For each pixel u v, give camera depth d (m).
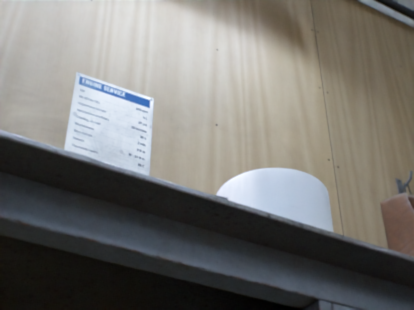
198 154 1.713
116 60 1.752
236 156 1.780
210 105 1.840
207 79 1.895
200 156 1.713
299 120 2.004
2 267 0.790
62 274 0.805
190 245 0.694
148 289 0.838
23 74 1.570
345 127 2.103
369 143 2.121
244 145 1.820
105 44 1.765
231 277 0.700
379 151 2.124
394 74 2.441
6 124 1.468
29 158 0.615
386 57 2.480
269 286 0.719
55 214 0.634
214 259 0.700
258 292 0.730
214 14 2.085
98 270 0.796
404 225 1.904
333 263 0.781
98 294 0.850
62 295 0.852
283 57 2.144
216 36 2.027
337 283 0.771
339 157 2.002
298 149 1.926
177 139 1.705
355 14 2.543
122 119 1.645
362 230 1.871
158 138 1.674
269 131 1.906
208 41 1.994
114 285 0.829
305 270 0.757
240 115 1.881
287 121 1.972
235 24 2.112
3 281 0.820
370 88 2.305
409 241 1.857
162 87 1.784
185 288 0.836
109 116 1.629
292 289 0.731
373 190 1.997
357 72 2.320
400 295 0.813
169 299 0.862
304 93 2.093
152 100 1.734
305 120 2.019
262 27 2.179
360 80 2.301
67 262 0.780
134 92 1.717
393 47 2.550
